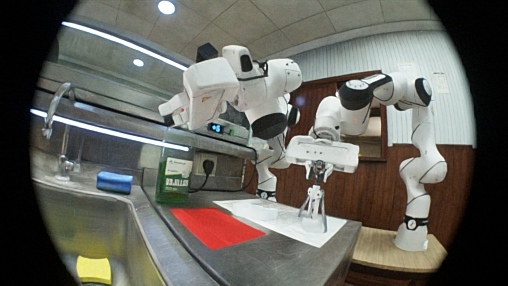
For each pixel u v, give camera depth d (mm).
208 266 160
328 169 387
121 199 316
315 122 490
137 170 442
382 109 1171
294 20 1537
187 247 196
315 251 226
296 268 176
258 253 210
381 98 493
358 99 381
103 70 2837
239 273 156
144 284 169
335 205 1355
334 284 213
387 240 530
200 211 358
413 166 489
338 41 1591
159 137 420
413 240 389
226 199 532
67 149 258
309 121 1696
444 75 756
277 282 145
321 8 1283
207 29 1847
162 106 229
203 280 131
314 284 140
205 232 252
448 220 598
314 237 286
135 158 448
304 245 249
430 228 710
